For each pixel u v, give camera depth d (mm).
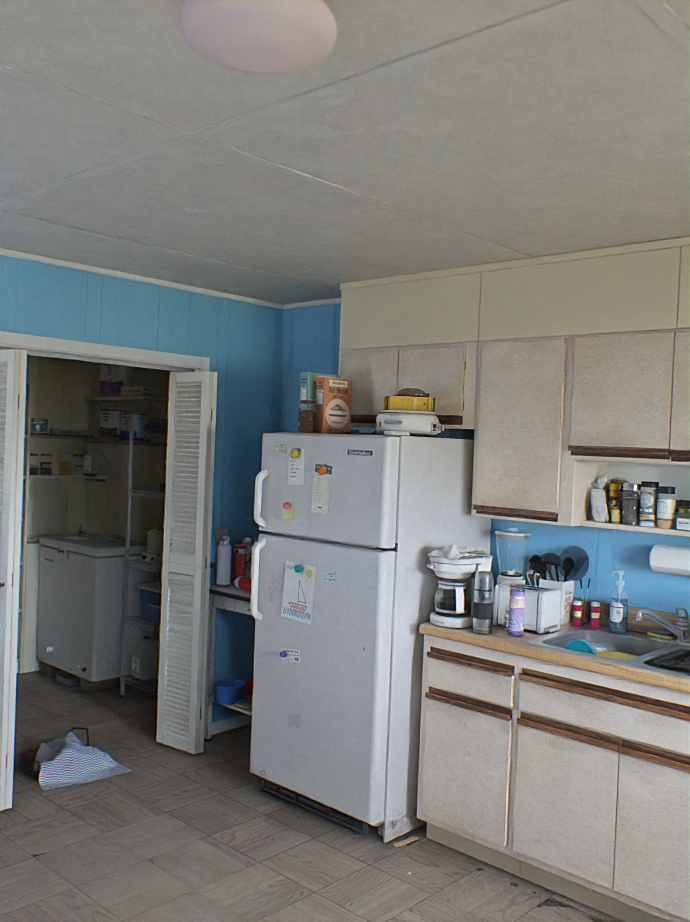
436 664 3492
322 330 4839
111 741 4622
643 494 3348
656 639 3393
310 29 1461
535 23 1623
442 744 3465
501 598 3550
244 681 4958
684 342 3132
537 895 3189
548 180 2565
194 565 4454
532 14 1590
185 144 2379
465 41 1705
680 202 2731
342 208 2956
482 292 3750
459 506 3817
